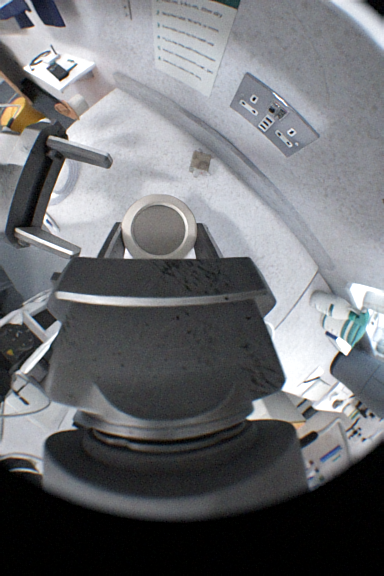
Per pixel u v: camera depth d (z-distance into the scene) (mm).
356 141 118
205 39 141
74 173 381
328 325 379
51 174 129
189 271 70
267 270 400
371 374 203
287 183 306
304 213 330
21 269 1205
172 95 320
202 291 62
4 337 237
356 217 197
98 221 382
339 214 233
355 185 163
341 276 350
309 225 344
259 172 343
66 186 379
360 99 75
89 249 379
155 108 387
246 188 402
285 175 293
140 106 394
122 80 339
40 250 1226
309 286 428
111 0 98
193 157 366
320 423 601
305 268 407
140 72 295
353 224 213
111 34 195
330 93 102
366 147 109
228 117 277
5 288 1067
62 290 54
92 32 198
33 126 90
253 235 400
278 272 402
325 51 63
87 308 52
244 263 76
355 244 235
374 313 308
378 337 327
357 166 140
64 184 379
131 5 109
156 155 393
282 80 137
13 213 93
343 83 78
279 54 105
